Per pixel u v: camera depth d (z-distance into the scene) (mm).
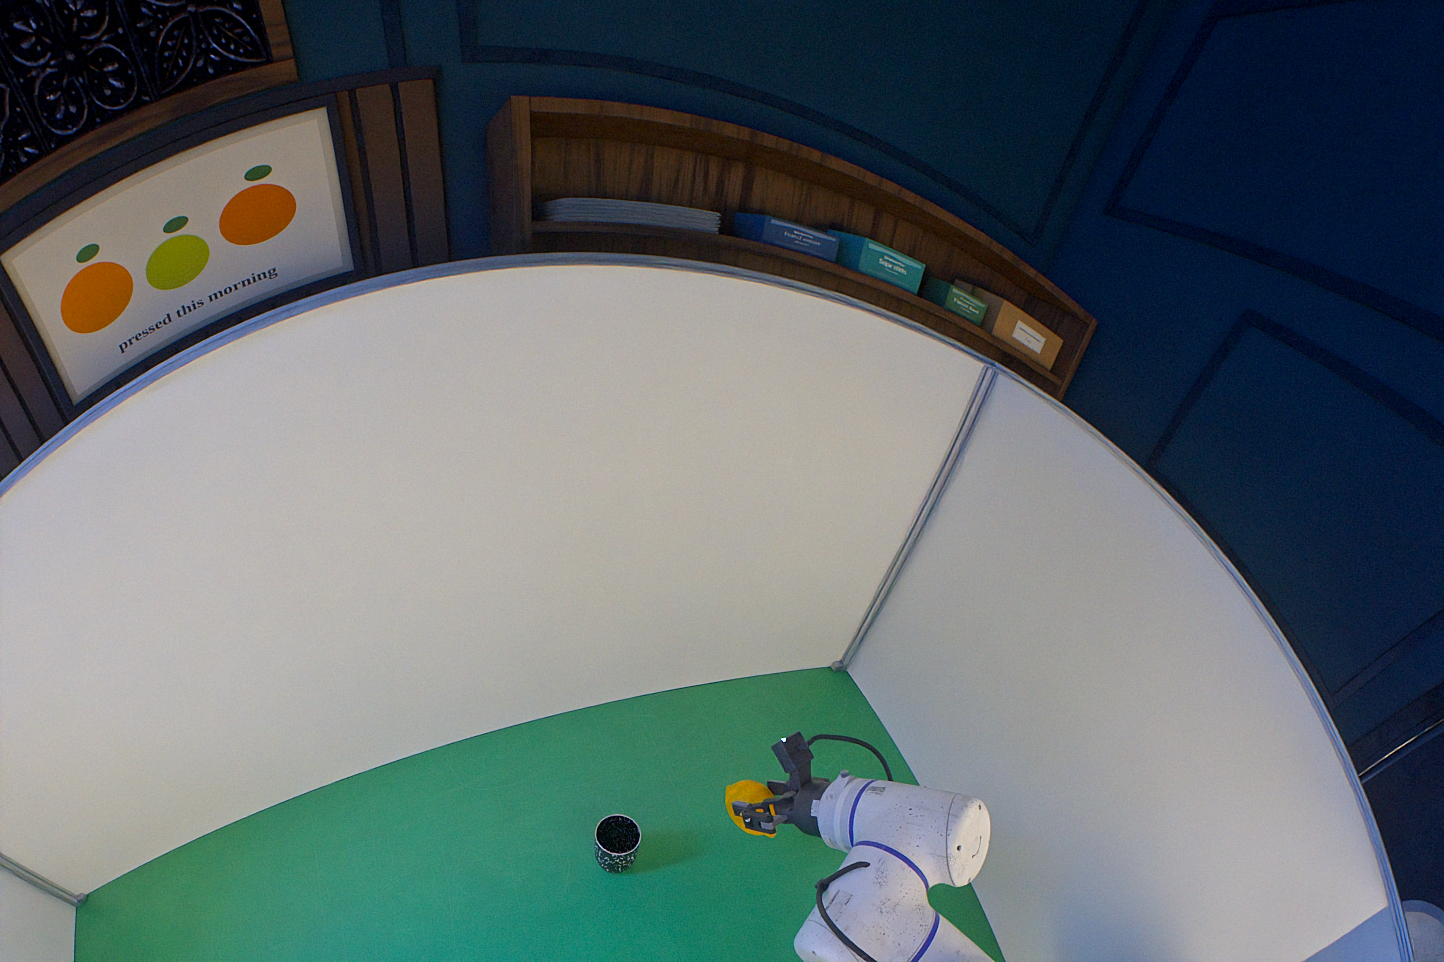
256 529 437
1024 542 481
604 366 370
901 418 439
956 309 343
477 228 313
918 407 412
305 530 470
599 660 879
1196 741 351
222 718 686
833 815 582
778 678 1034
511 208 223
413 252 342
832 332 307
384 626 663
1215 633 241
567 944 864
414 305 237
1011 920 830
